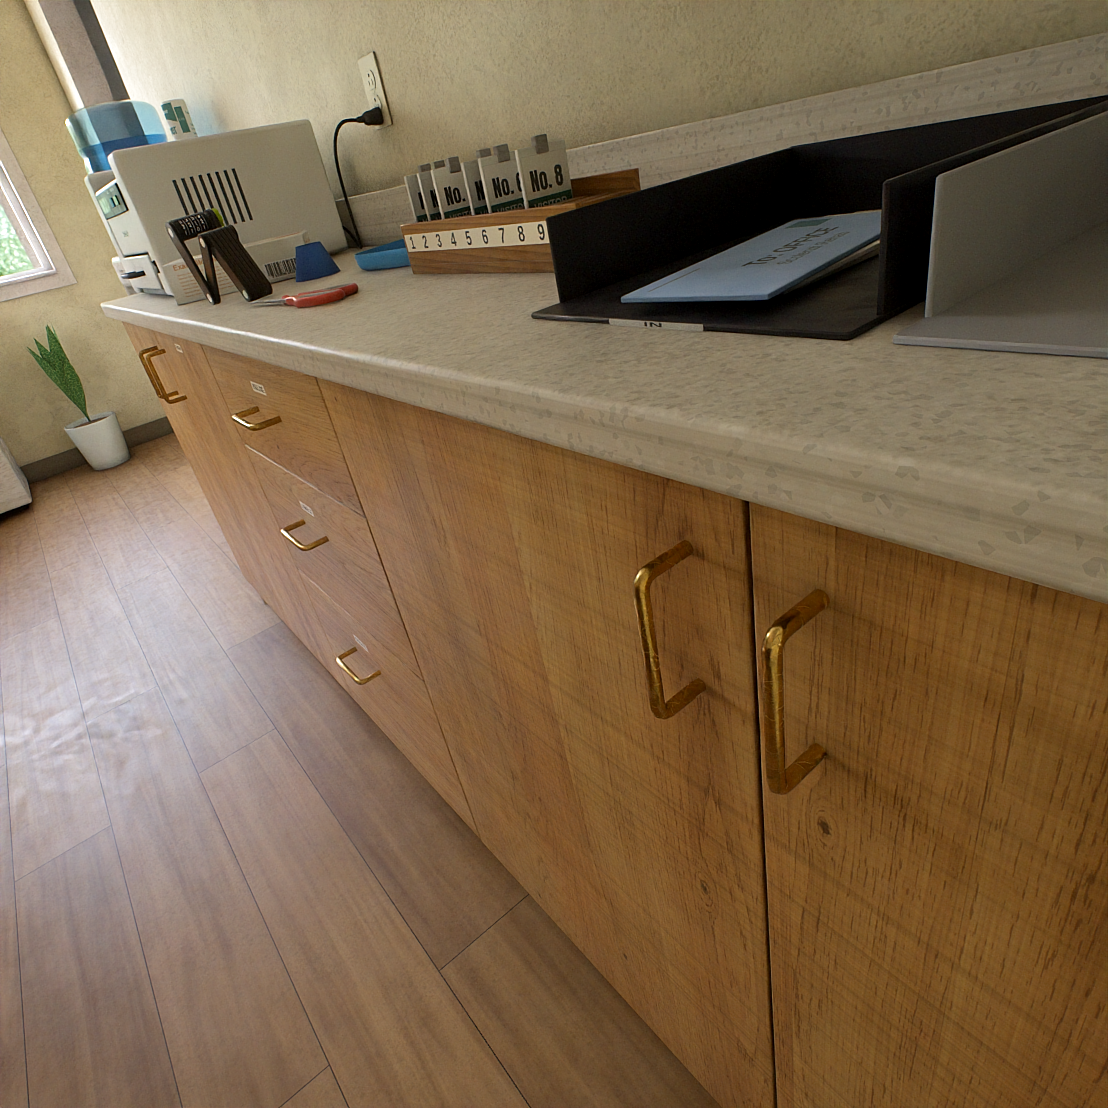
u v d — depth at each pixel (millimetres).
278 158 1367
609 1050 901
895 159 580
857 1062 471
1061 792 260
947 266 324
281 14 1461
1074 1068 317
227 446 1311
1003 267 360
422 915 1118
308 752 1503
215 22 1728
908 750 311
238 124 1898
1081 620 227
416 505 660
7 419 3657
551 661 574
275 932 1143
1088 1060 308
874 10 634
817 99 665
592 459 402
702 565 366
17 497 3307
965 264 334
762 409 284
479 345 485
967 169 310
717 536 347
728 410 290
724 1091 712
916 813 324
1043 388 249
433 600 748
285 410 877
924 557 262
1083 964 287
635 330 435
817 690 340
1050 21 546
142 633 2102
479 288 706
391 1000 1011
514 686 669
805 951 460
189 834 1366
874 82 659
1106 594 192
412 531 702
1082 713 241
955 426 237
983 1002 345
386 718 1266
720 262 488
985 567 217
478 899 1123
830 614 311
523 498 488
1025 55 534
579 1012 948
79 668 1997
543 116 1009
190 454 1777
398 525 728
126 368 3914
